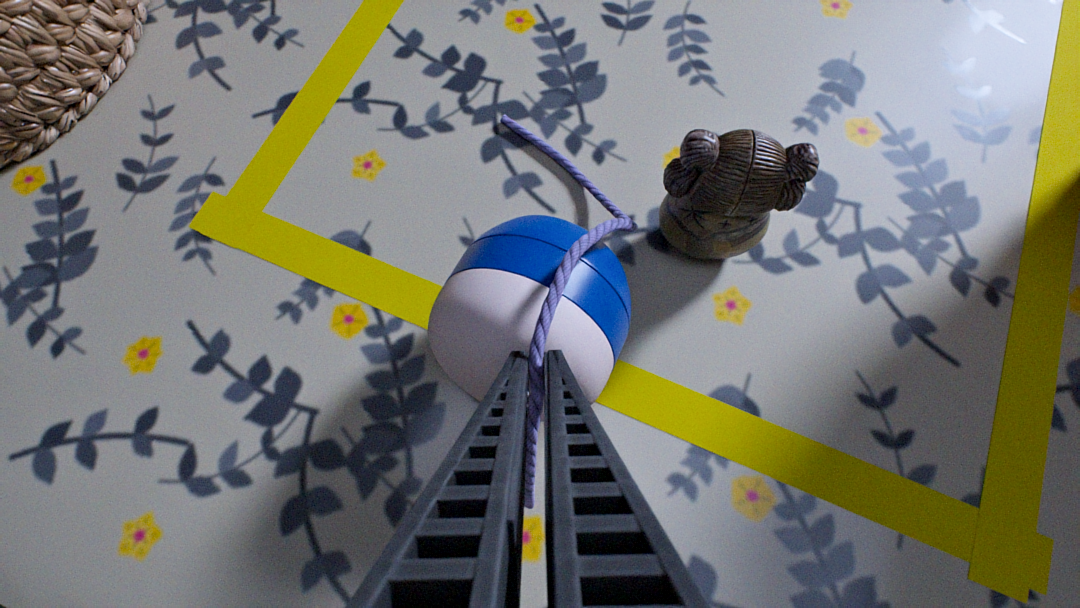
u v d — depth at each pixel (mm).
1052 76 265
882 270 236
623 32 282
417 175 258
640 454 215
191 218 254
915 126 259
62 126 267
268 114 272
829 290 234
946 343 225
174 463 218
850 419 217
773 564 201
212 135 268
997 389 219
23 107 249
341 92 274
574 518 77
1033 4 280
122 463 219
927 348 225
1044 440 212
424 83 275
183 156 265
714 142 179
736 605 197
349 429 221
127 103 276
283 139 266
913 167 252
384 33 286
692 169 192
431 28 286
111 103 276
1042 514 204
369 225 250
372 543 207
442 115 268
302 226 251
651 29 282
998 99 262
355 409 223
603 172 256
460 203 253
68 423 225
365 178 258
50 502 215
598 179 255
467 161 260
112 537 210
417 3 292
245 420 223
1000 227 241
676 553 69
